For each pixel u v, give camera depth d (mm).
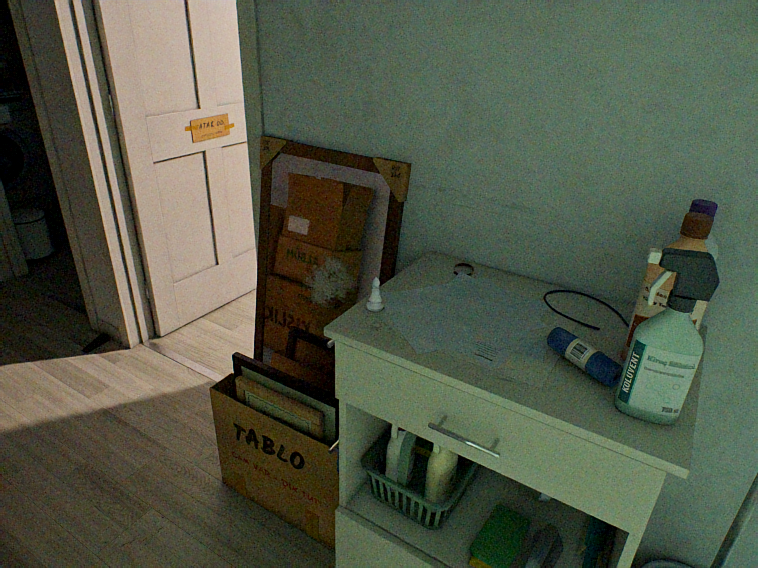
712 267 686
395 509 1209
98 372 2251
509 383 869
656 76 954
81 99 1928
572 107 1048
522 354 941
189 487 1738
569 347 910
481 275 1219
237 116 2495
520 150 1135
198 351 2410
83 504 1666
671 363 745
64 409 2043
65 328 2538
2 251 2870
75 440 1903
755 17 852
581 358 889
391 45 1201
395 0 1157
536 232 1185
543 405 823
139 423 1990
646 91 971
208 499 1699
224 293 2751
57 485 1727
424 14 1135
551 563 1072
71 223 2263
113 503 1673
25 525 1593
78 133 1979
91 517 1625
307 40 1314
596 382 879
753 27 858
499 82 1105
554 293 1153
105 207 2122
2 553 1511
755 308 1009
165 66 2136
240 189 2658
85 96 1938
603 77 999
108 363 2308
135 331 2409
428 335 984
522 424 841
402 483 1150
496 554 1077
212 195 2504
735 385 1081
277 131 1477
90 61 1908
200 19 2191
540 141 1105
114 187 2118
